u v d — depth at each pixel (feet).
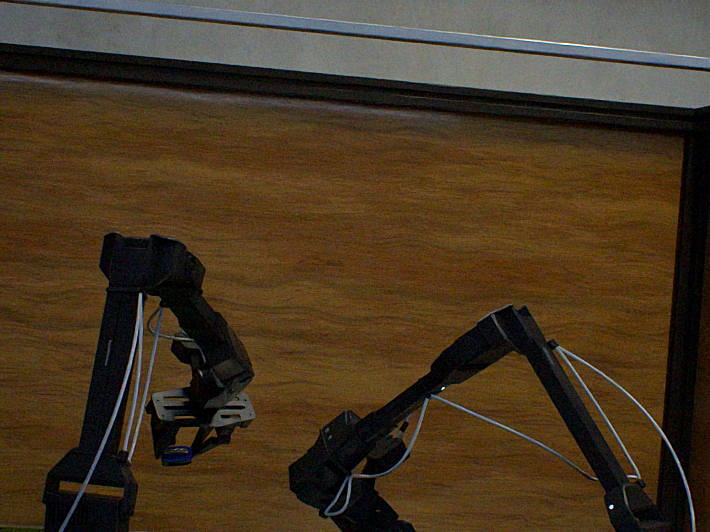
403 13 13.794
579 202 10.746
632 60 8.765
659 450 10.849
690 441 10.749
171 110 10.314
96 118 10.240
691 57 8.817
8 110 10.153
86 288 10.239
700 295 10.748
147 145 10.292
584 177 10.750
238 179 10.386
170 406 8.325
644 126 10.681
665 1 14.171
